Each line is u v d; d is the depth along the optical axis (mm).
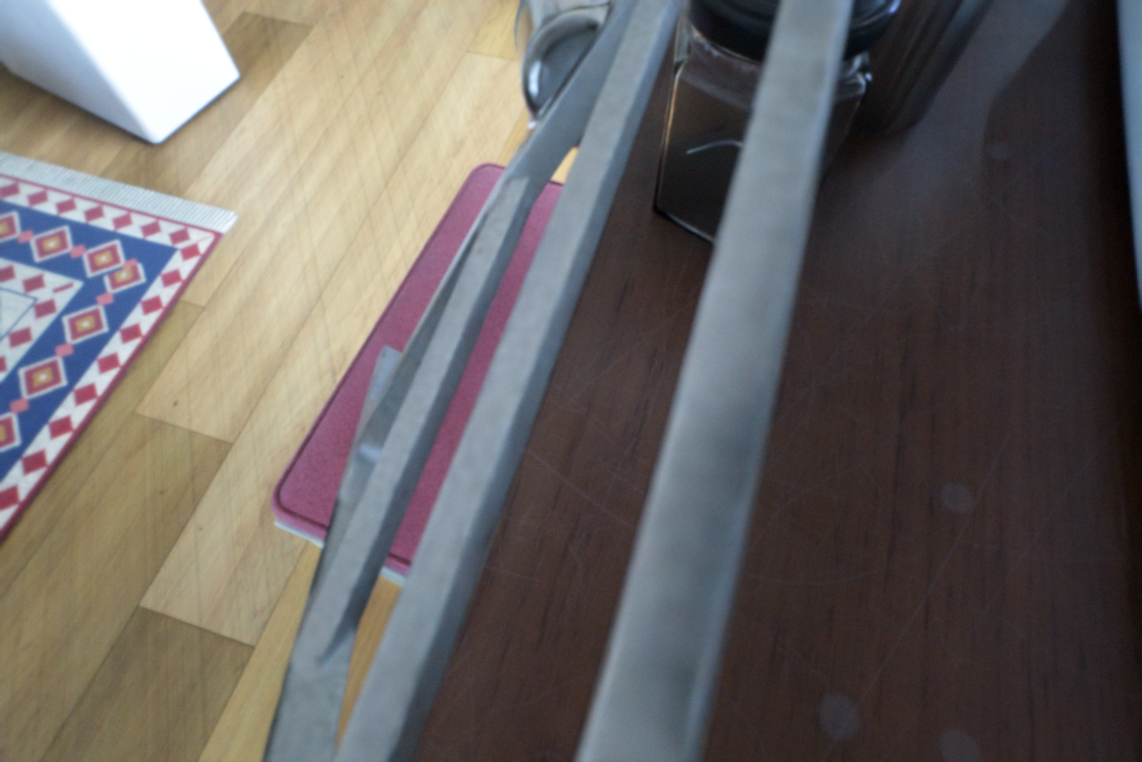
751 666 171
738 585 180
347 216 1238
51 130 1349
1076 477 194
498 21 1506
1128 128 244
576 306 223
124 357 1090
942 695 167
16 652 889
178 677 871
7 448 1017
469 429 56
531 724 165
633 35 75
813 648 173
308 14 1524
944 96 270
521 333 60
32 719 852
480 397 57
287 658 880
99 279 1165
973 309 222
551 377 211
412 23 1507
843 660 171
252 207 1251
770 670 170
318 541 528
